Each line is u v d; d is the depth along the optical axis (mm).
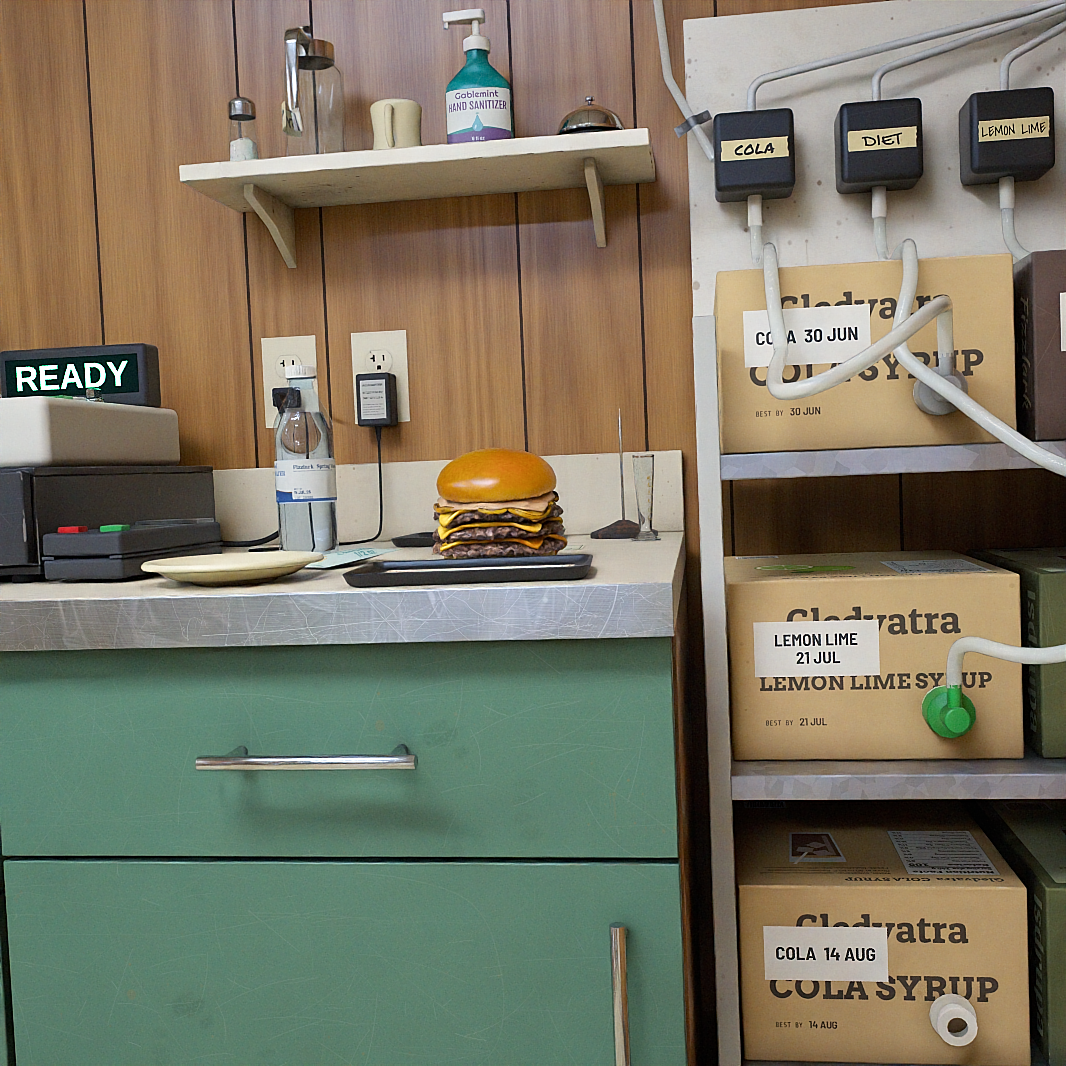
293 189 1466
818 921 1114
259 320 1586
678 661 972
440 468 1541
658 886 915
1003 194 1374
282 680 947
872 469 1037
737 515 1515
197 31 1577
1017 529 1470
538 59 1519
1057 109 1399
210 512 1488
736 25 1443
